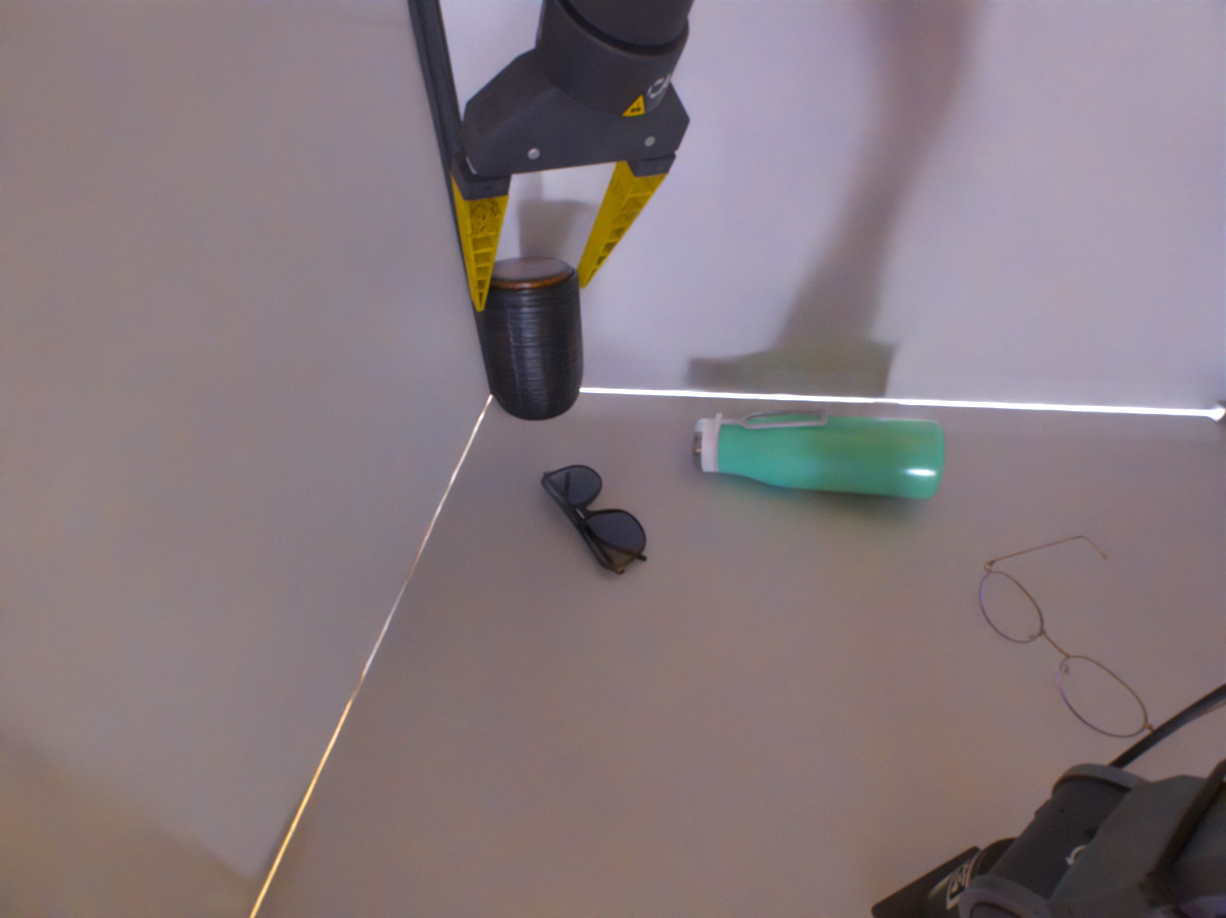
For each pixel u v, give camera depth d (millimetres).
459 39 489
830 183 533
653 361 678
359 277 411
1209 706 245
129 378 243
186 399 271
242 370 305
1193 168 496
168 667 269
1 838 204
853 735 398
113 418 237
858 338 632
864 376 662
